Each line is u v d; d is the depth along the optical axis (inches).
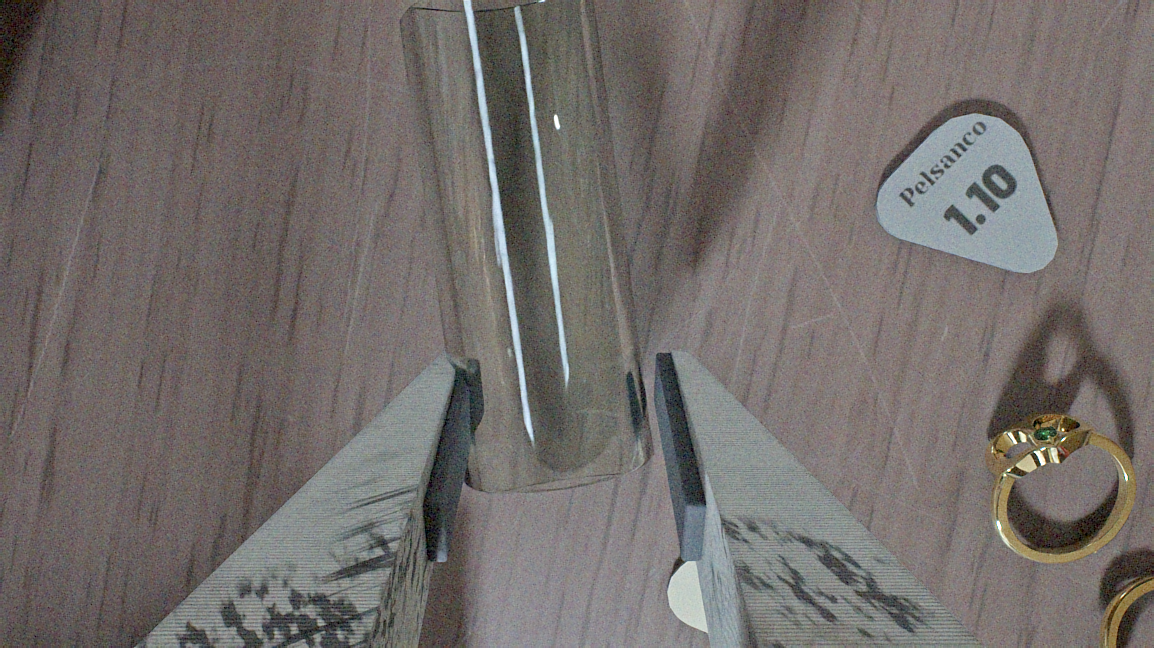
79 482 4.88
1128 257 4.61
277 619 2.34
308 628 2.30
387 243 4.76
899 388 4.68
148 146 4.79
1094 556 4.68
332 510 2.85
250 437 4.83
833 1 4.61
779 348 4.70
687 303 4.71
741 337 4.70
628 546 4.77
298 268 4.78
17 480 4.90
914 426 4.69
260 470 4.84
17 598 4.92
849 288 4.67
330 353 4.80
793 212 4.67
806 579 2.53
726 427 3.46
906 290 4.66
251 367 4.82
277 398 4.82
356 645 2.25
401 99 4.73
